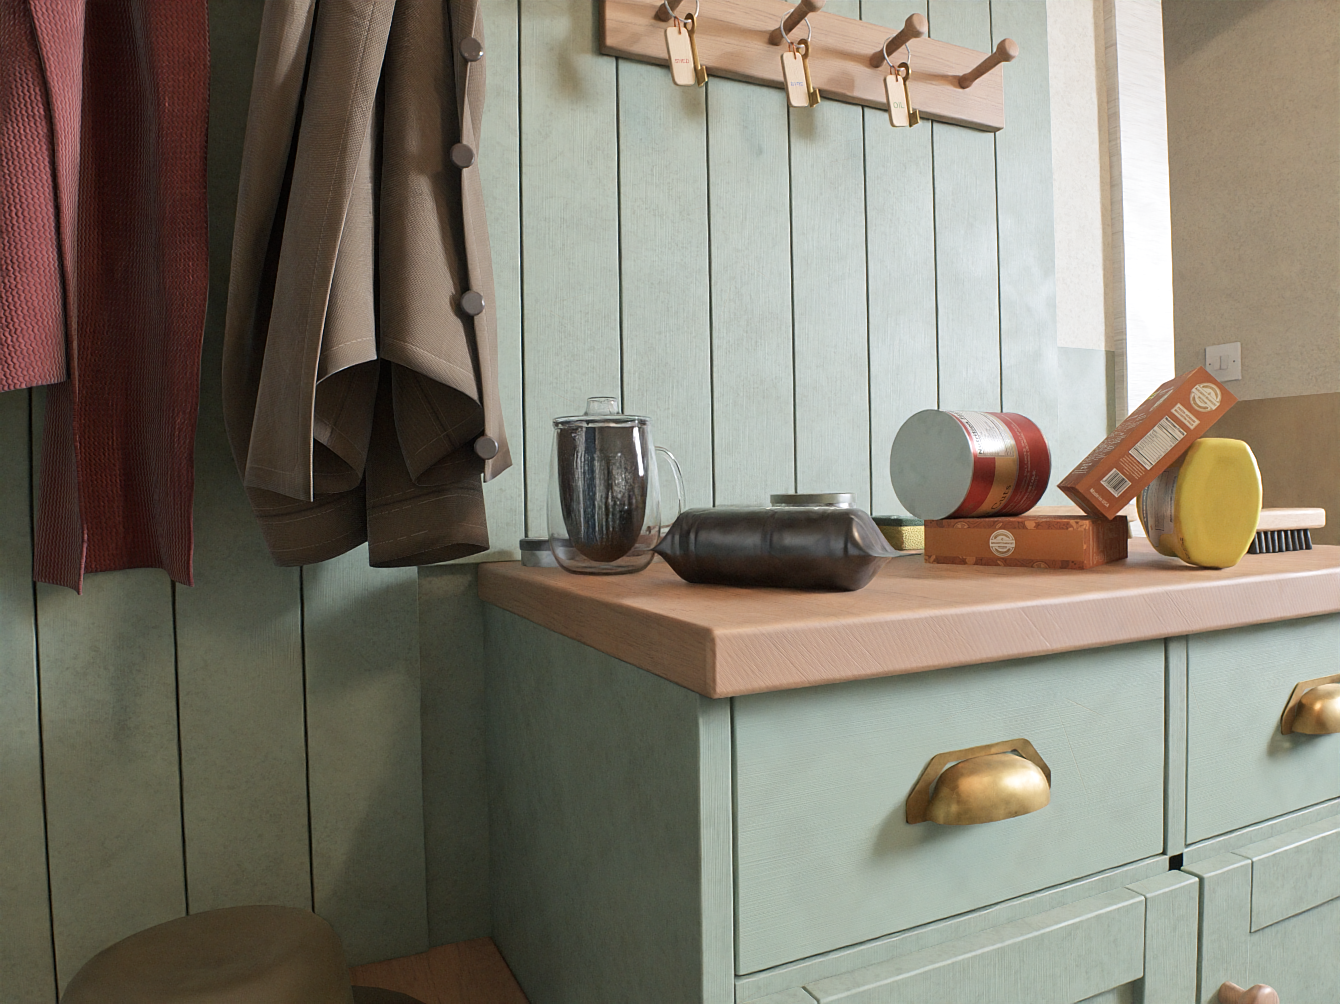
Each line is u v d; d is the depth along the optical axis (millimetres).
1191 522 668
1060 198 1194
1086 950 563
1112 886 601
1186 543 671
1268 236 1993
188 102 659
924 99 1059
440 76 675
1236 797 659
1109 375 1233
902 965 512
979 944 533
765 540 597
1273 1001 598
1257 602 628
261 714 778
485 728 873
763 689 458
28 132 588
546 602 675
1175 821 628
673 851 497
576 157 898
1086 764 591
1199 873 617
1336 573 670
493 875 860
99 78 679
